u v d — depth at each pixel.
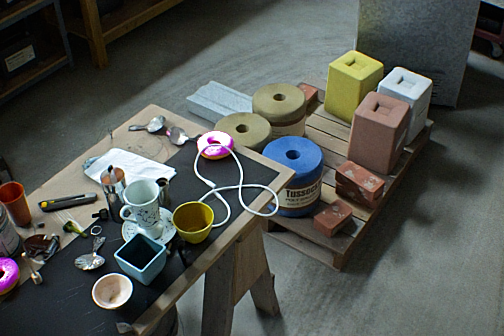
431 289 2.036
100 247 1.312
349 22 3.605
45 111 2.968
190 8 3.815
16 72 3.017
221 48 3.386
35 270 1.263
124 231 1.324
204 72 3.189
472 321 1.916
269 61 3.257
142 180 1.272
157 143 1.595
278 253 2.201
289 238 2.236
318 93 2.798
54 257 1.291
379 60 2.745
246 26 3.588
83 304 1.190
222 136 1.554
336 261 2.085
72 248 1.311
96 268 1.241
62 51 3.198
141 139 1.611
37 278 1.219
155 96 3.028
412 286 2.053
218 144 1.515
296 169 2.040
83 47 3.473
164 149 1.574
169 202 1.413
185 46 3.420
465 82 3.064
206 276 1.525
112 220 1.376
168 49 3.400
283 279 2.106
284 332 1.933
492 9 3.349
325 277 2.105
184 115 2.890
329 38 3.447
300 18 3.656
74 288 1.223
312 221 2.163
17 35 2.990
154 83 3.123
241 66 3.225
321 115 2.662
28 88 3.149
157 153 1.562
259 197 1.423
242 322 1.970
